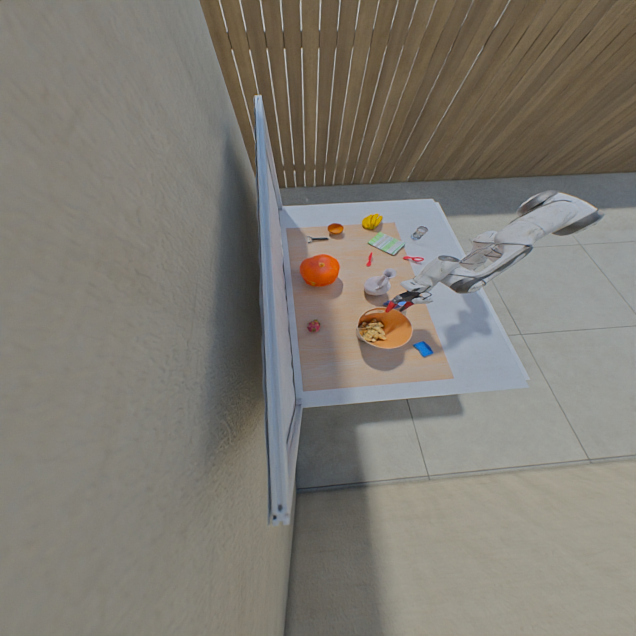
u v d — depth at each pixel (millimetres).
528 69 1777
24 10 184
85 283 208
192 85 528
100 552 193
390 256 1286
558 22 1518
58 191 194
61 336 183
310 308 1141
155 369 288
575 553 965
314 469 1572
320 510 1337
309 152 2367
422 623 764
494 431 1682
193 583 313
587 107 2114
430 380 996
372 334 962
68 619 165
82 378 195
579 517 1148
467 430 1683
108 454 211
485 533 1096
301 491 1519
